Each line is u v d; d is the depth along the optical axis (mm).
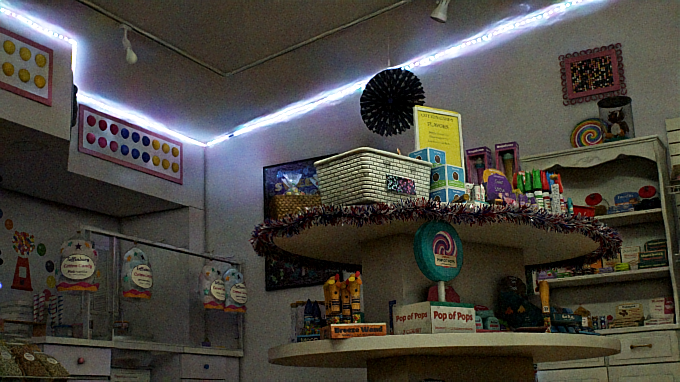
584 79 5976
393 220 2863
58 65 5302
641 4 5920
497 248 3525
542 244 3543
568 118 5994
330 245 3375
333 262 3742
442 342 2807
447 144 3616
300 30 5827
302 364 3357
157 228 7091
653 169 5678
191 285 6879
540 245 3563
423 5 5812
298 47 6009
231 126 7062
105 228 7110
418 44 6319
